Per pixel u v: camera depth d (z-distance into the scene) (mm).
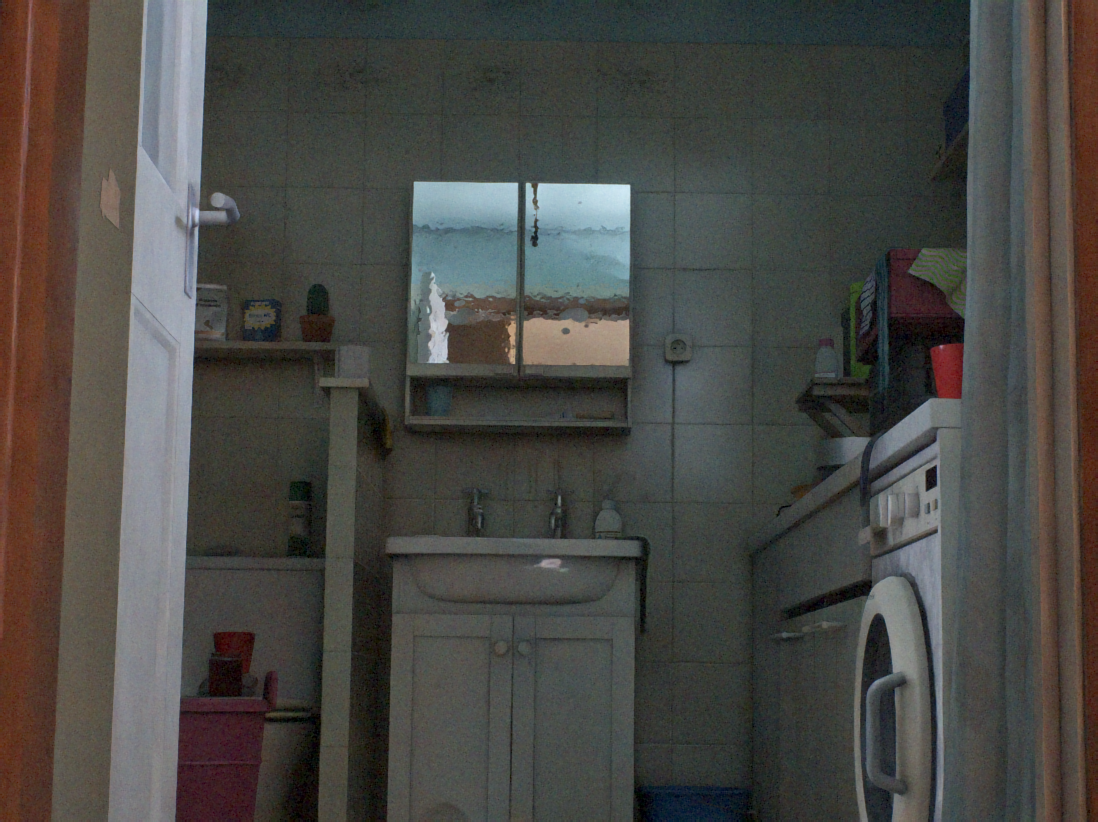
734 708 4979
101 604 873
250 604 4831
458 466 5063
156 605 2319
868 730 2719
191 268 2435
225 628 4823
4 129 698
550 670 4598
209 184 5164
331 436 4344
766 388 5091
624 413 5076
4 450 683
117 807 2090
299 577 4839
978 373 1877
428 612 4628
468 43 5217
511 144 5179
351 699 4308
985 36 1925
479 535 4982
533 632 4603
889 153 5177
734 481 5058
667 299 5123
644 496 5052
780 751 4372
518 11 5234
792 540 4212
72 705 822
